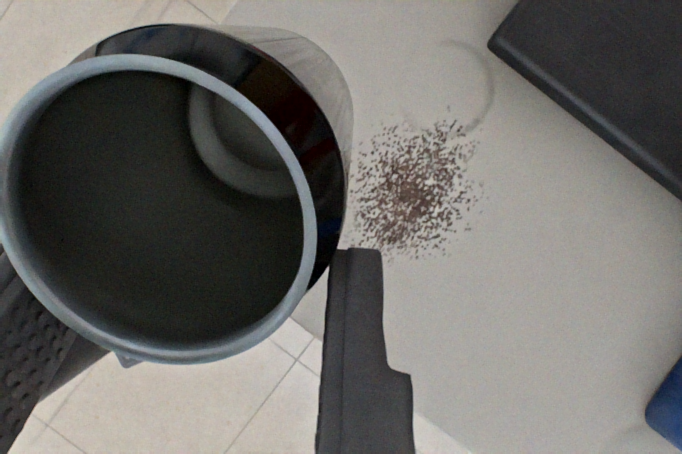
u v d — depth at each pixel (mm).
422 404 387
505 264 376
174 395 1330
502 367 382
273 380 1319
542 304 378
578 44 333
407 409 74
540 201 371
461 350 382
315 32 366
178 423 1336
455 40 364
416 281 379
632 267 373
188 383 1326
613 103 335
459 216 374
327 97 105
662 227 370
